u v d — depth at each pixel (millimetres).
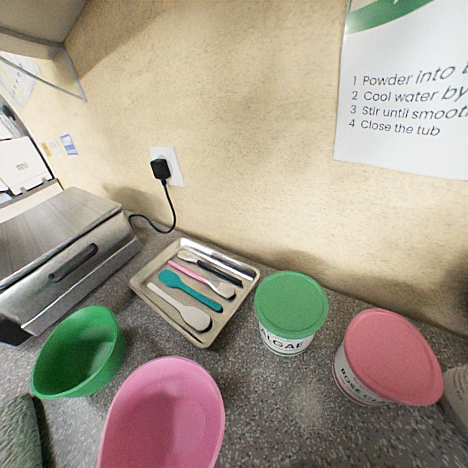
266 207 315
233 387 218
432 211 174
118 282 384
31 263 255
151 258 432
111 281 388
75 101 489
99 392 219
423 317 242
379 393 133
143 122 369
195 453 162
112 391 220
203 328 281
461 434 156
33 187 1206
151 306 304
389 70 136
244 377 226
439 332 216
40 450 177
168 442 173
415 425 159
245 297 299
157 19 224
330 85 172
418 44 121
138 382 191
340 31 141
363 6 125
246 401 203
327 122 195
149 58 271
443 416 163
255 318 290
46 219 380
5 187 1035
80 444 179
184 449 168
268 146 254
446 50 117
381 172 189
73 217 360
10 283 235
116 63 315
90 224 327
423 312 238
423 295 226
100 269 361
